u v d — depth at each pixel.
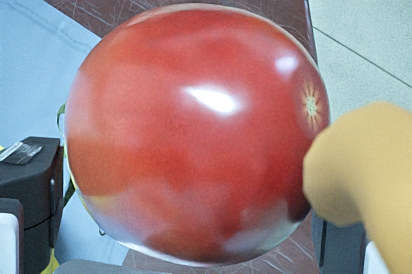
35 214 0.241
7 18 0.471
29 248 0.242
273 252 0.440
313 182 0.060
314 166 0.060
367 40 1.341
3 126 0.454
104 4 0.477
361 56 1.335
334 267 0.248
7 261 0.189
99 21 0.474
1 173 0.236
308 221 0.445
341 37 1.341
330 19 1.350
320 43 1.337
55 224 0.251
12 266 0.190
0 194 0.231
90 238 0.438
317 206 0.062
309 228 0.444
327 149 0.055
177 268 0.436
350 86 1.318
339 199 0.055
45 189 0.243
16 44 0.467
